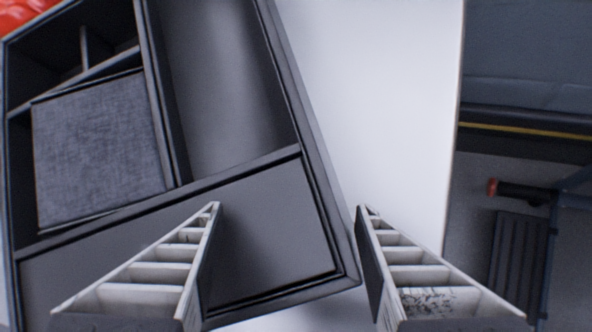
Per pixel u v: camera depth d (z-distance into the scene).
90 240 0.188
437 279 0.127
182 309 0.107
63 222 0.192
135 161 0.198
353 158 0.219
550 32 0.470
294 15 0.253
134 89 0.212
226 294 0.164
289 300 0.153
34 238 0.215
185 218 0.177
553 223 0.796
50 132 0.205
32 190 0.226
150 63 0.204
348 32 0.240
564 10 0.425
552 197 0.753
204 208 0.161
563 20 0.442
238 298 0.162
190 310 0.113
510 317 0.105
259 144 0.205
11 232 0.201
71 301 0.107
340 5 0.246
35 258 0.195
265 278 0.161
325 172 0.163
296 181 0.168
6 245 0.198
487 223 0.972
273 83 0.203
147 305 0.116
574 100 0.626
